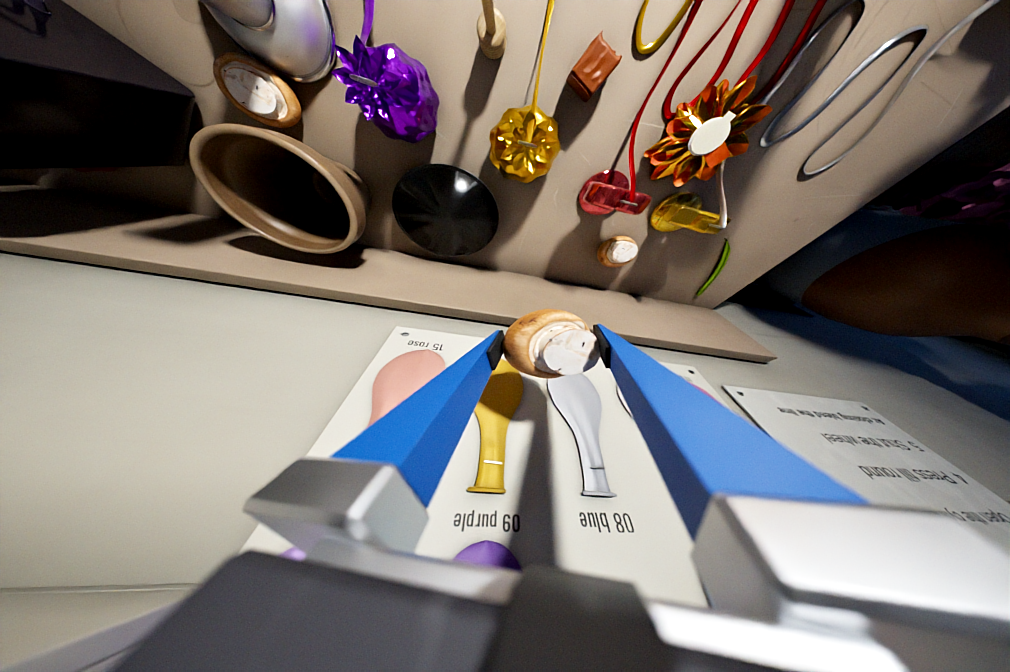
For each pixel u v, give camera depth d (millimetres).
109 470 108
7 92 133
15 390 125
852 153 230
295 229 237
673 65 187
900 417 287
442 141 228
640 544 122
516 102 205
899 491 190
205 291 212
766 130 217
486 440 145
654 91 199
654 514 135
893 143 224
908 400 327
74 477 104
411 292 248
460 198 251
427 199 252
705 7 165
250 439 129
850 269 358
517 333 110
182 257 215
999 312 276
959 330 306
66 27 156
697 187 257
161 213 272
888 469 207
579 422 170
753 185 254
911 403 322
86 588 79
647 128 218
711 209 275
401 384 164
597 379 217
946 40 171
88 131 169
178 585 84
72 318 164
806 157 234
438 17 171
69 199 255
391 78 153
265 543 95
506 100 205
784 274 444
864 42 176
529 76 193
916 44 177
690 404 53
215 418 134
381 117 184
